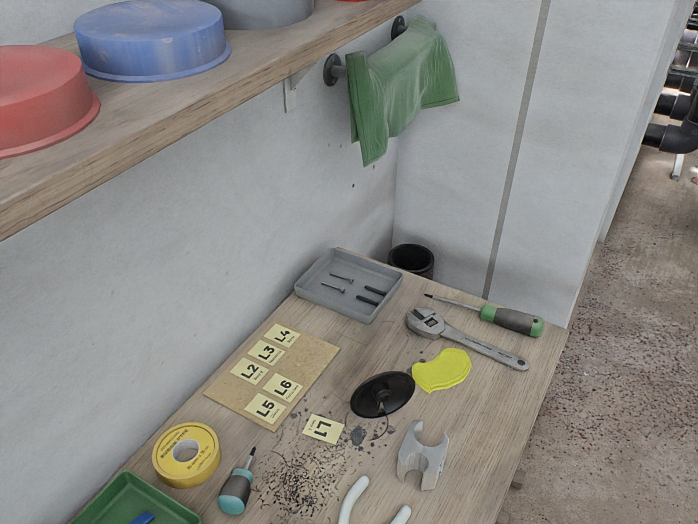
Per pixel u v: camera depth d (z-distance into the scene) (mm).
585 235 1173
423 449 729
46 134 350
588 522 1489
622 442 1673
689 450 1653
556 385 1835
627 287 2202
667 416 1743
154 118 381
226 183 789
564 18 972
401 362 894
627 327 2036
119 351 711
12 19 472
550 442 1673
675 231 2485
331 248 1080
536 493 1551
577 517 1499
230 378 864
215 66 452
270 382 857
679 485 1569
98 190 604
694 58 3502
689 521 1491
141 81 427
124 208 643
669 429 1708
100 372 694
